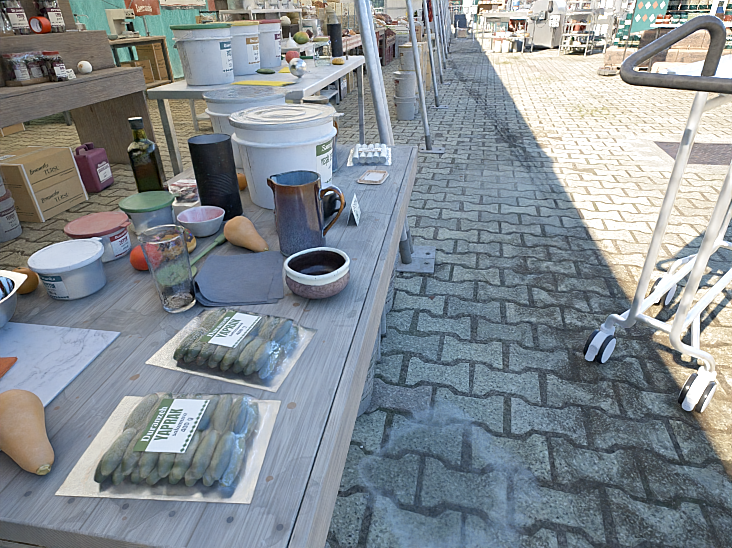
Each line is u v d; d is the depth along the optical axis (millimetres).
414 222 2680
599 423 1371
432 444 1319
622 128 4550
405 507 1159
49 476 535
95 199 3148
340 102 6193
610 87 6729
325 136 1184
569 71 8424
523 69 8851
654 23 6975
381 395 1489
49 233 2680
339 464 610
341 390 646
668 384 1502
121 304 850
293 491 511
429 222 2676
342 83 6417
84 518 490
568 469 1238
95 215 1034
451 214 2769
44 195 2818
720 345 1670
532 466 1249
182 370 687
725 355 1616
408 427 1375
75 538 483
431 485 1206
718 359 1599
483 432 1353
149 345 743
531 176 3347
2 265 2347
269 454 554
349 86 6808
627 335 1732
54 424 604
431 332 1775
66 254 868
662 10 7193
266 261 972
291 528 476
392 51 10928
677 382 1509
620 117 4989
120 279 931
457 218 2721
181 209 1256
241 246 1048
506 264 2220
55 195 2893
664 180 3200
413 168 1612
